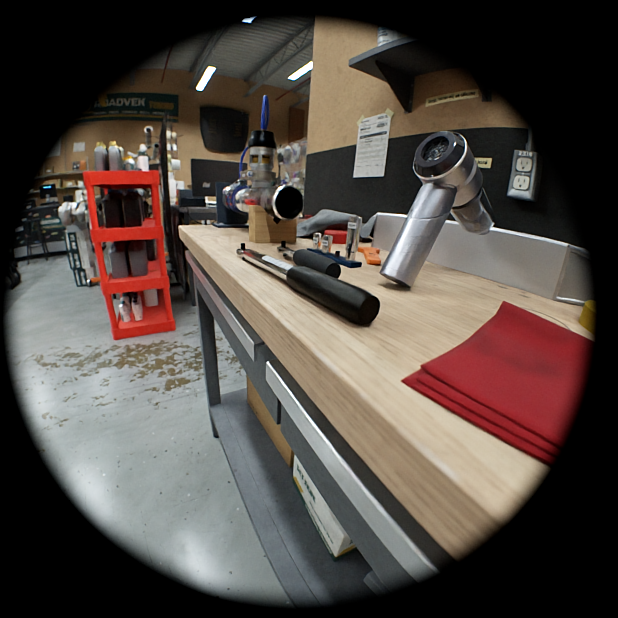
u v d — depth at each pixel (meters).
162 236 1.721
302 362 0.180
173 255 3.093
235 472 0.780
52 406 1.149
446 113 0.624
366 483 0.147
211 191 2.208
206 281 0.498
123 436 1.068
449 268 0.436
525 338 0.175
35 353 1.535
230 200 0.700
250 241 0.564
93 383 1.359
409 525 0.123
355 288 0.197
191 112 5.964
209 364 0.967
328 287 0.213
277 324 0.209
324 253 0.438
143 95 5.272
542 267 0.315
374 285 0.307
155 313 2.106
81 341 1.743
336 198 1.094
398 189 0.816
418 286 0.315
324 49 0.976
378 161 0.863
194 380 1.477
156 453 1.015
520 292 0.330
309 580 0.516
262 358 0.349
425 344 0.179
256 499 0.705
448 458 0.094
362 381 0.137
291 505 0.695
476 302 0.274
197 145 6.351
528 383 0.127
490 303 0.274
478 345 0.164
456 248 0.425
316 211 1.237
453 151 0.238
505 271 0.361
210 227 0.787
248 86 6.325
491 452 0.095
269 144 0.539
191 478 0.933
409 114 0.723
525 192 0.474
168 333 1.957
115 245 1.748
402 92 0.686
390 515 0.129
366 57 0.603
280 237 0.569
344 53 0.886
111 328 1.785
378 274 0.358
